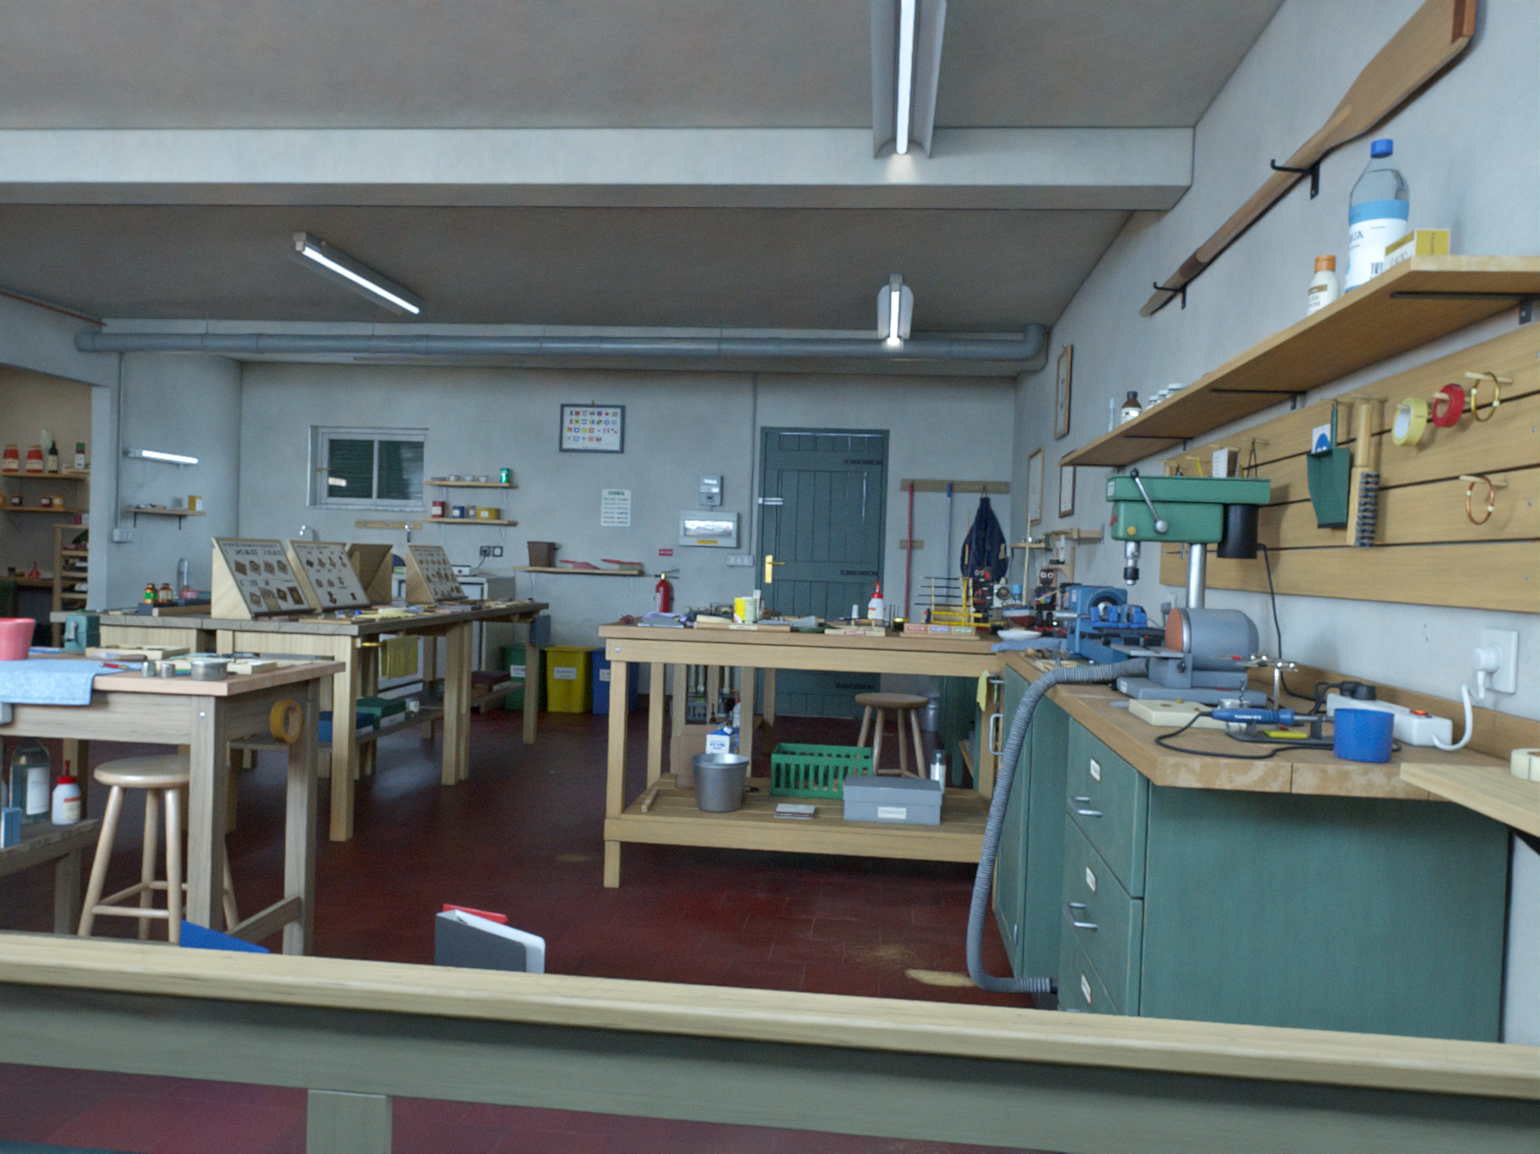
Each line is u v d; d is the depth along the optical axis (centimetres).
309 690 296.9
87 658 289.8
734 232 461.2
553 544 805.9
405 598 601.6
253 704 272.5
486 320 656.4
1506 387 156.9
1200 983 158.2
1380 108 198.0
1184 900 158.3
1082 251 470.8
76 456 713.7
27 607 860.1
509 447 821.1
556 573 819.4
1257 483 237.2
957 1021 45.8
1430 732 163.0
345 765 422.2
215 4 280.6
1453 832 154.6
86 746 437.3
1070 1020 46.3
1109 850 174.8
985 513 783.1
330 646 423.9
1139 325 401.0
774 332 648.7
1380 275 151.4
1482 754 158.1
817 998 47.7
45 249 528.6
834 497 801.0
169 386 756.4
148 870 301.5
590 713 782.6
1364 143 212.9
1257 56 279.1
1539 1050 45.0
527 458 820.0
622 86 321.1
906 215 430.6
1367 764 146.0
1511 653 155.3
